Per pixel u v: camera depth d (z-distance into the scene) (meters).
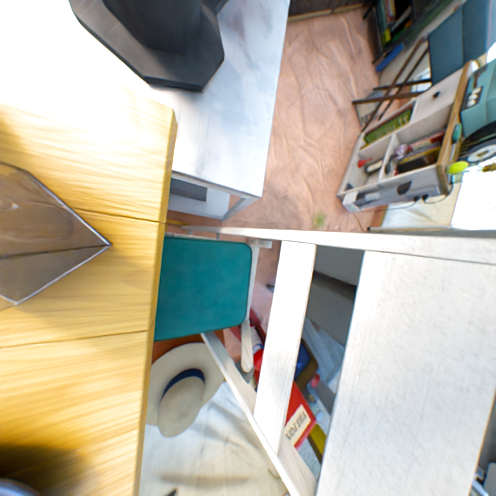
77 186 0.090
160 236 0.120
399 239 0.111
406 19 1.166
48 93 0.081
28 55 0.076
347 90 1.175
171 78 0.171
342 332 0.444
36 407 0.091
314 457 1.571
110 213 0.099
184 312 0.327
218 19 0.194
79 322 0.097
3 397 0.084
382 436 0.107
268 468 0.496
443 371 0.089
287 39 0.877
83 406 0.102
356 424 0.120
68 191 0.089
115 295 0.105
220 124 0.210
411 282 0.104
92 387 0.104
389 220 1.411
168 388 0.424
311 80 0.997
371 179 1.276
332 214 1.244
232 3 0.200
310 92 1.003
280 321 0.193
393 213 1.404
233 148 0.223
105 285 0.102
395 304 0.109
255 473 0.484
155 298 0.127
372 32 1.250
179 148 0.190
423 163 0.917
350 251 0.448
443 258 0.094
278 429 0.179
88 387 0.103
